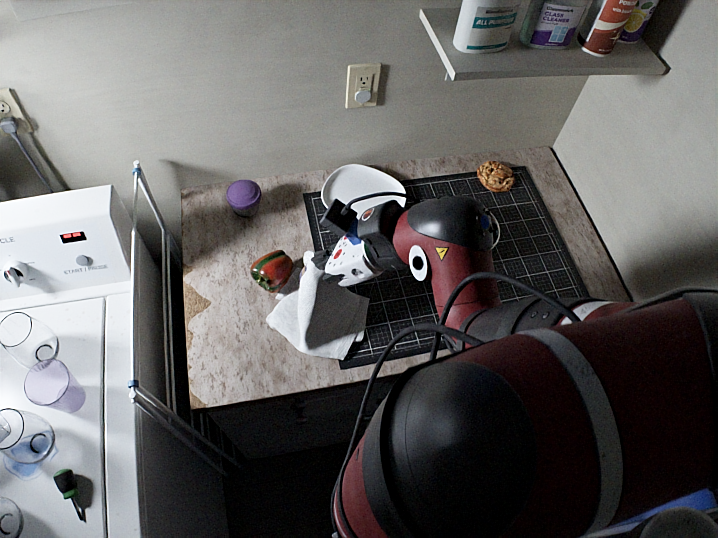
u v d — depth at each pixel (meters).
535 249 1.153
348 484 0.340
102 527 0.753
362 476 0.292
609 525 0.199
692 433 0.192
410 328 0.425
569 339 0.219
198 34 0.843
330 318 0.989
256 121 1.054
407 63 1.005
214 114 1.010
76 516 0.757
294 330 0.989
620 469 0.184
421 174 1.252
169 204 1.219
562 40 0.840
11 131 0.882
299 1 0.834
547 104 1.196
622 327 0.224
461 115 1.172
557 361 0.205
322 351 0.973
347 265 0.760
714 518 0.356
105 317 0.966
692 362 0.204
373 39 0.937
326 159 1.208
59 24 0.753
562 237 1.181
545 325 0.389
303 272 0.935
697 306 0.230
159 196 1.185
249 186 1.102
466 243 0.602
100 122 0.953
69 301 0.970
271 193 1.187
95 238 0.925
